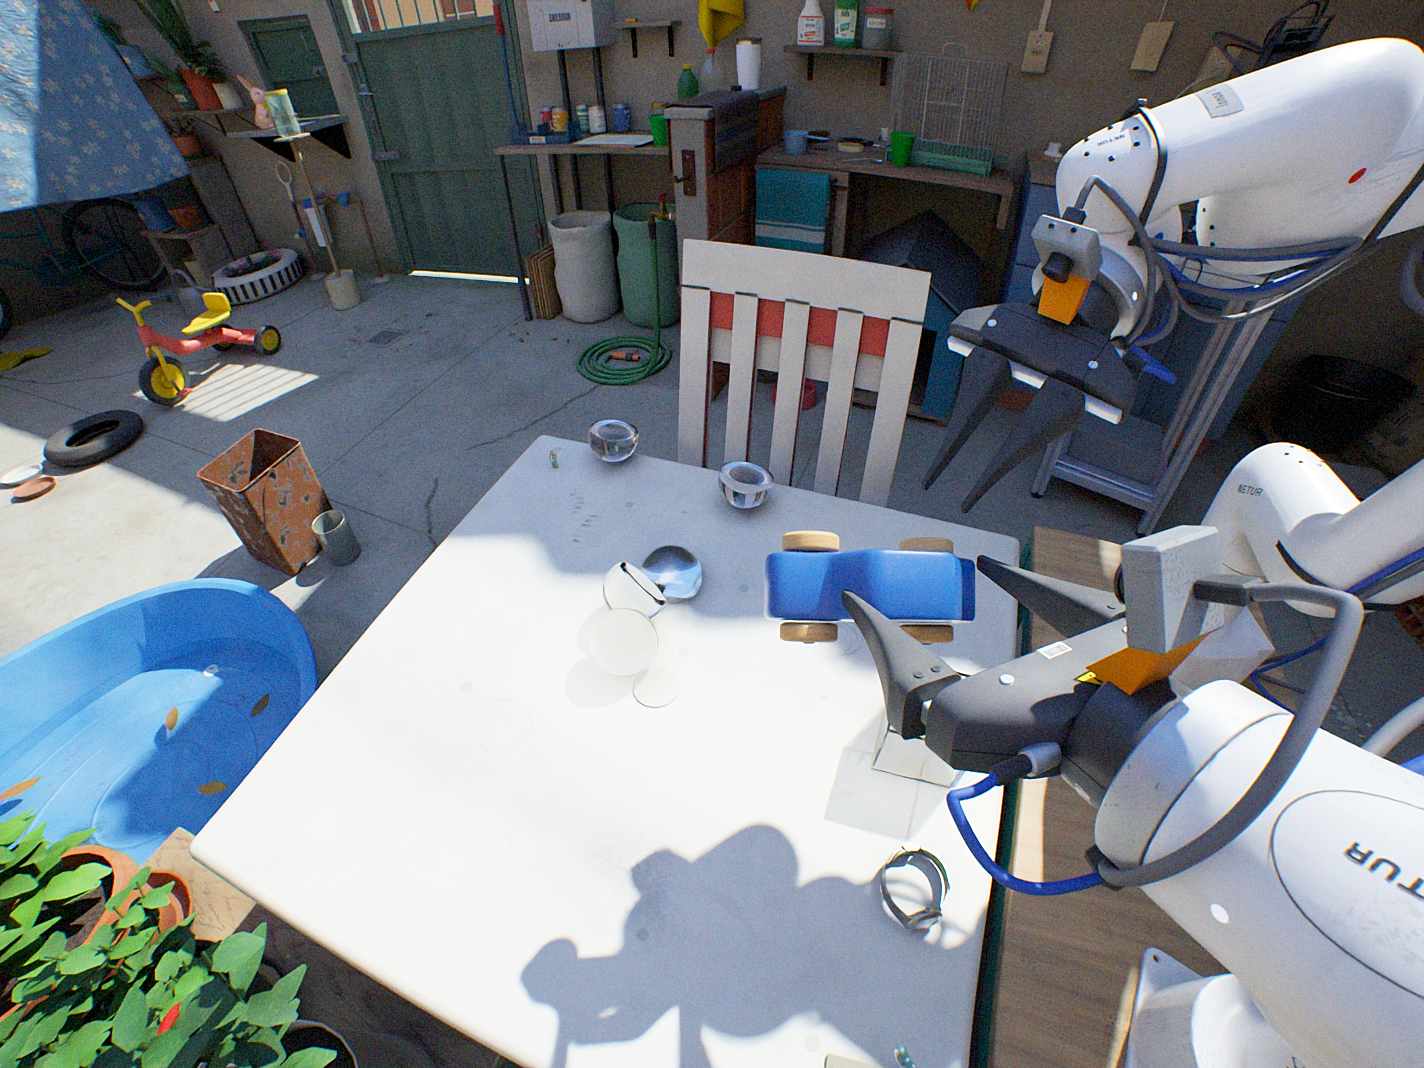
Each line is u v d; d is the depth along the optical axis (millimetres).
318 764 561
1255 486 446
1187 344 1755
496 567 757
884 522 795
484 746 582
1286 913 129
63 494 2049
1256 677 592
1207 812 150
